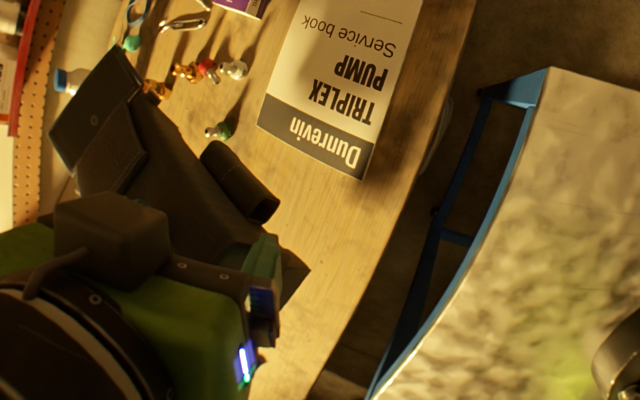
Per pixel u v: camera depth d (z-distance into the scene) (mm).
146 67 345
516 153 233
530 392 90
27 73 184
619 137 191
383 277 868
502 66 1103
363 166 245
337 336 175
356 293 200
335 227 232
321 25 302
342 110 268
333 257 220
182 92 316
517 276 165
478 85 1096
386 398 108
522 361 116
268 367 145
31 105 185
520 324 140
